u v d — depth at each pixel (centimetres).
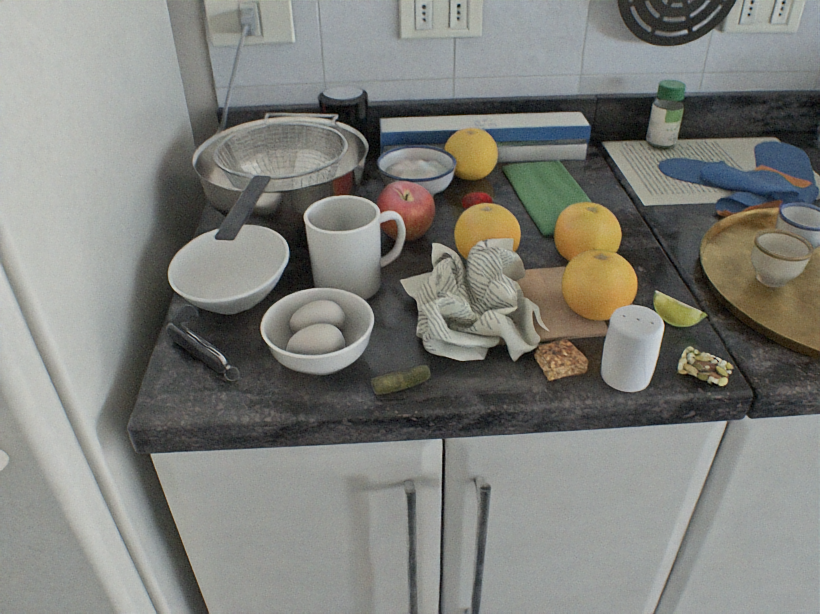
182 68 106.0
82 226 63.9
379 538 79.4
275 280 74.4
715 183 99.0
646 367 64.6
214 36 101.8
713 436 72.8
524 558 83.7
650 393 66.4
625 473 75.2
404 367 69.9
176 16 101.3
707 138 113.5
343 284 76.4
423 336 70.8
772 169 103.1
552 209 93.8
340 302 72.6
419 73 108.1
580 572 86.4
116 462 69.2
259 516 75.8
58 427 57.1
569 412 66.0
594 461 73.6
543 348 69.7
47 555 63.4
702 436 72.4
